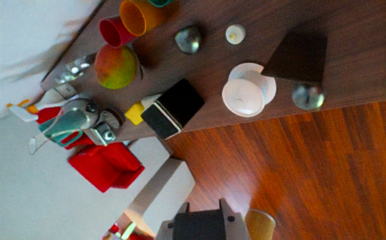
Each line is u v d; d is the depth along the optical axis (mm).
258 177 2187
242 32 385
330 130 1445
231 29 389
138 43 551
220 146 2161
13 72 689
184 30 403
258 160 2014
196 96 552
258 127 1746
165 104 475
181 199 2672
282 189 2122
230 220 148
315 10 325
